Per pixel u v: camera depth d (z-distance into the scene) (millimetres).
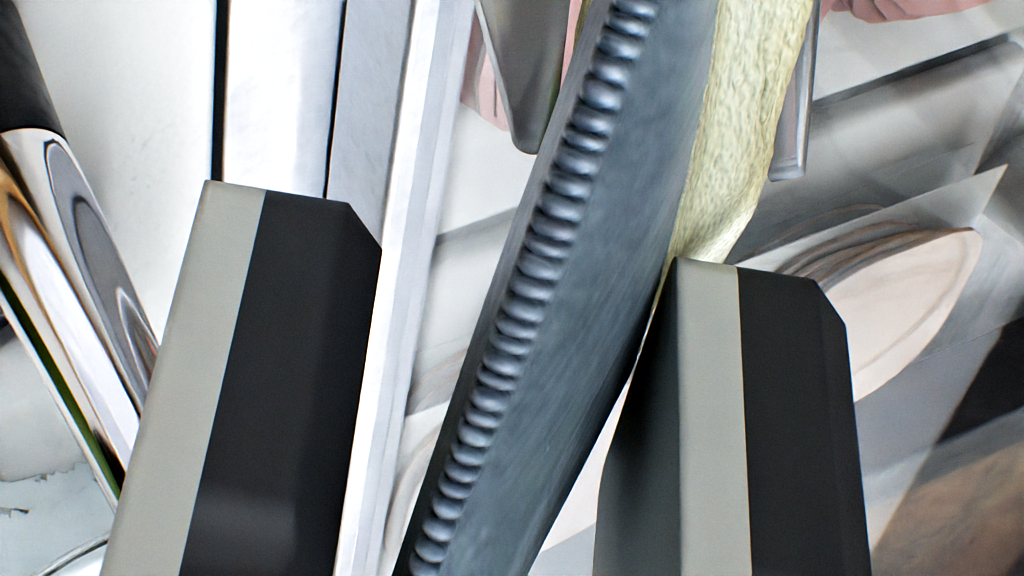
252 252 93
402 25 414
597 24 88
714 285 97
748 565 84
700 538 85
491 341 84
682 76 90
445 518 84
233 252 93
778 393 92
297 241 94
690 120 93
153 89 434
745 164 104
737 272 98
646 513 95
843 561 85
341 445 87
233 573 79
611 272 90
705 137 99
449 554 85
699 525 85
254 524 81
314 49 451
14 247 352
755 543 85
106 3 406
